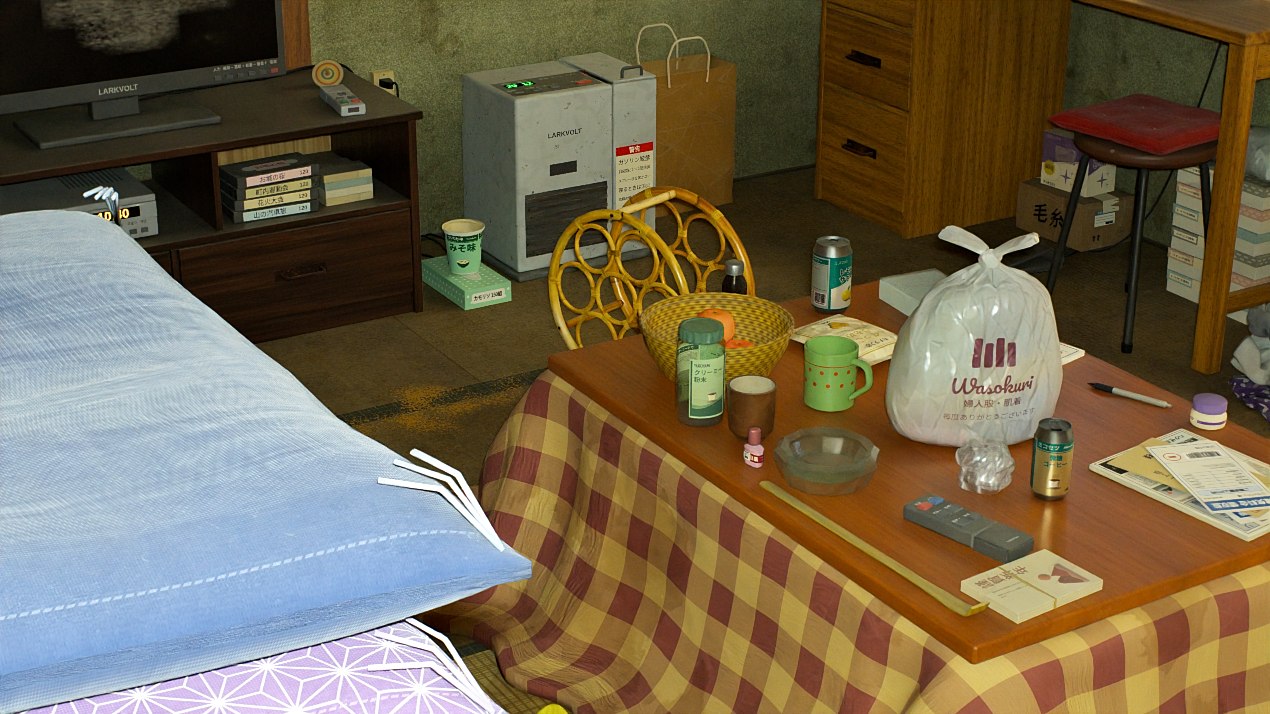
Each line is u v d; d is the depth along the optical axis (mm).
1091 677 2441
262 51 4210
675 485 2893
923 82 4728
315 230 4213
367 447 828
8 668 707
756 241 4851
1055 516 2679
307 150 4618
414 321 4365
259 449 816
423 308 4437
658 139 4935
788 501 2712
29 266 988
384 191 4363
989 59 4812
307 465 805
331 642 813
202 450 816
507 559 798
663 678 2917
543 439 3201
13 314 944
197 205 4198
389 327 4332
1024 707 2387
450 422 3878
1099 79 4914
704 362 2895
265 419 843
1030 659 2400
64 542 745
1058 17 4883
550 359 3190
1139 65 4788
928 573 2534
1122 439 2904
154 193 4349
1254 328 3934
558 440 3184
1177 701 2537
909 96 4747
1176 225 4482
